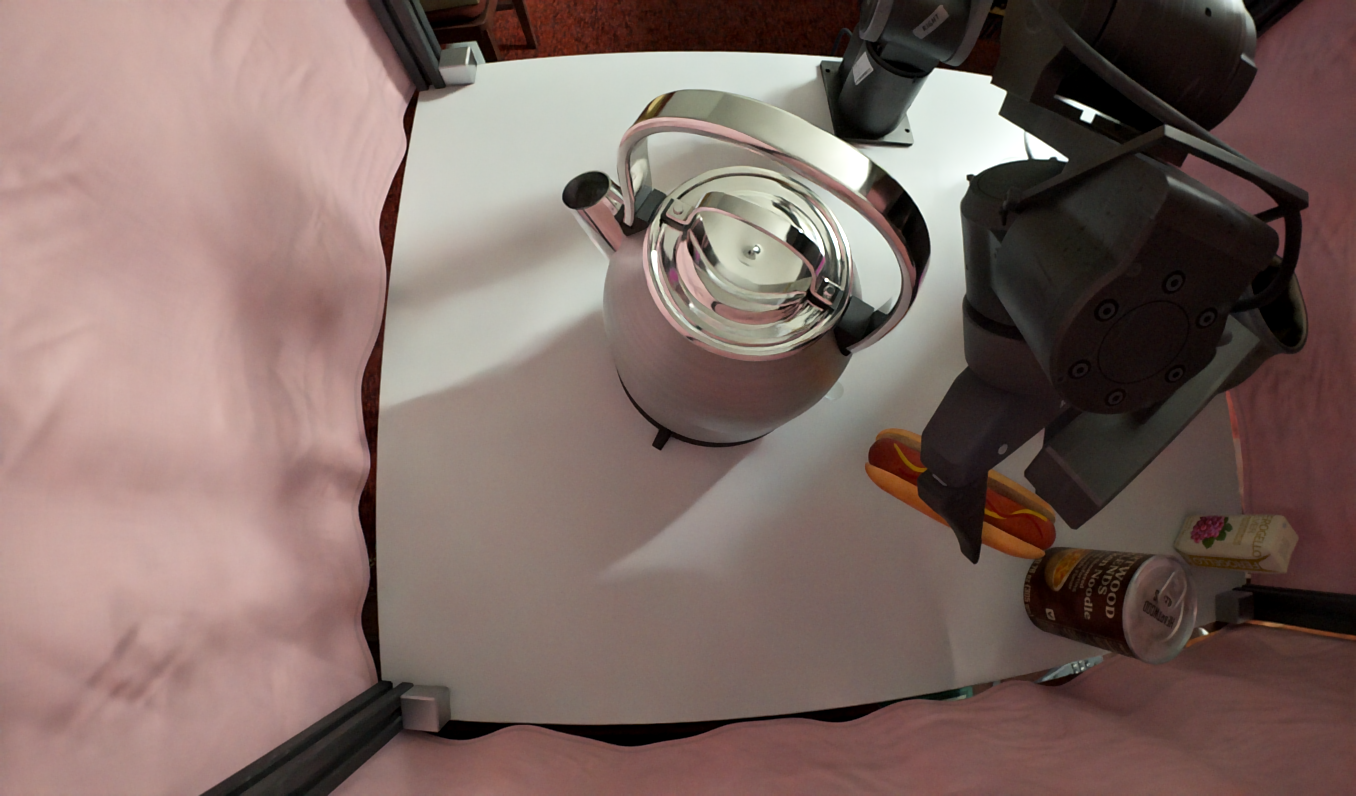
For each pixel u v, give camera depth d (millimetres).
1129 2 104
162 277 198
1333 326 295
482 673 364
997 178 184
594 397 402
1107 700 314
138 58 157
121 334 175
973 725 311
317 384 337
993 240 173
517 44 1451
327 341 346
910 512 389
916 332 415
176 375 206
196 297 222
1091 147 122
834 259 252
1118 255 110
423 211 429
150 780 153
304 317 313
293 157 293
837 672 367
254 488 262
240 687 228
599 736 441
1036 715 302
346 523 362
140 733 159
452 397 400
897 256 174
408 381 402
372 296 393
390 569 376
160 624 178
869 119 425
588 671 366
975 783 236
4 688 104
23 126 114
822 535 386
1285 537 285
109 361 167
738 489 391
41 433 132
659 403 297
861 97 409
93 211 154
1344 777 139
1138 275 109
